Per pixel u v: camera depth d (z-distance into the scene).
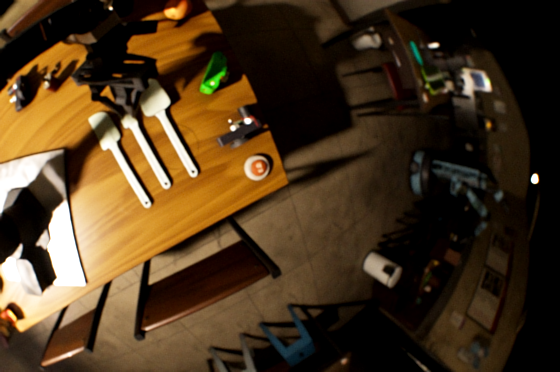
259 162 0.454
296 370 1.727
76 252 0.392
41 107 0.259
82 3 0.058
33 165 0.291
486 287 0.941
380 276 1.666
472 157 1.975
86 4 0.062
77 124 0.316
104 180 0.378
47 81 0.214
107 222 0.407
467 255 1.584
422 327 1.473
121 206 0.408
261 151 0.466
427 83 0.564
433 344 1.176
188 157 0.414
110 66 0.167
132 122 0.349
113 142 0.352
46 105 0.264
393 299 1.825
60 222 0.356
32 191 0.307
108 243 0.421
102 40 0.118
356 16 0.833
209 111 0.402
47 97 0.258
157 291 0.492
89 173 0.361
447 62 0.445
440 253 1.184
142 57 0.179
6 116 0.210
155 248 0.461
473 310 0.959
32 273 0.309
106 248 0.422
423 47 0.492
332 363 1.118
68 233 0.371
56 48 0.209
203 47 0.343
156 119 0.375
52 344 0.394
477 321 0.797
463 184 1.113
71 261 0.390
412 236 2.277
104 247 0.420
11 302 0.338
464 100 1.509
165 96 0.349
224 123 0.421
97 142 0.347
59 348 0.363
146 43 0.300
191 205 0.457
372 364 3.919
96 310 0.471
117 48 0.156
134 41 0.288
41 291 0.330
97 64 0.154
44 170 0.308
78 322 0.461
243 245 0.546
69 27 0.072
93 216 0.391
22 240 0.266
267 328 1.594
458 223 1.228
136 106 0.262
